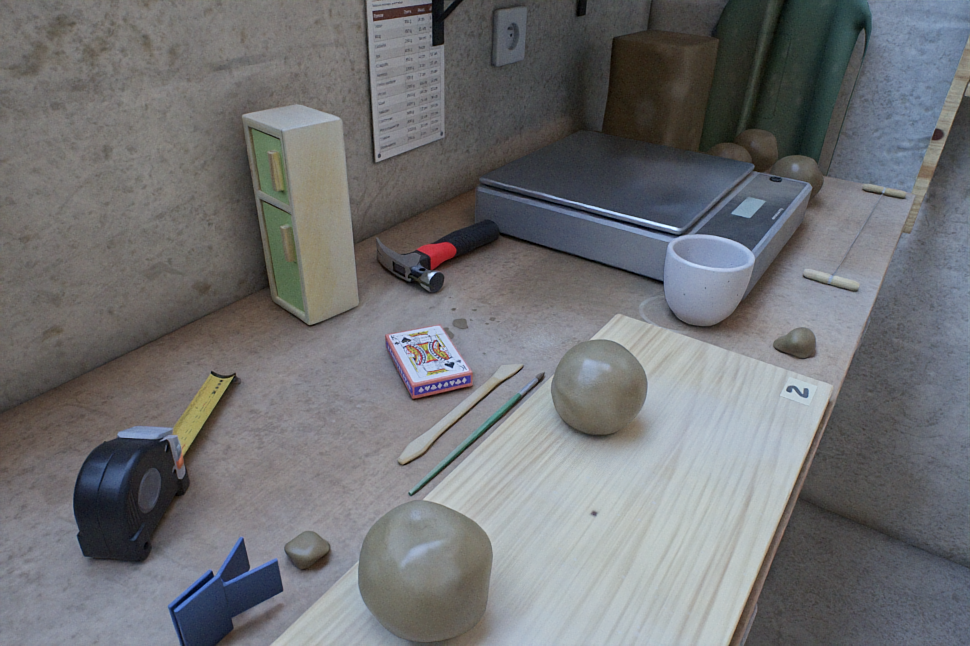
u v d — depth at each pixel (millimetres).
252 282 787
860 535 1667
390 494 524
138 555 456
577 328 740
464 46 976
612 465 532
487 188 924
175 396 620
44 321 605
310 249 687
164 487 490
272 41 707
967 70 1098
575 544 465
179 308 716
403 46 865
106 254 632
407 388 631
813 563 1591
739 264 743
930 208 1331
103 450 455
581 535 472
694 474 526
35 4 524
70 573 455
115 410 601
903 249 1388
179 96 643
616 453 544
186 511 504
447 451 567
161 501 487
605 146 1063
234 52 675
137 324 682
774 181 977
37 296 593
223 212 724
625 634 408
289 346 695
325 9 751
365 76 835
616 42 1128
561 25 1183
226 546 478
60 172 577
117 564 462
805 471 559
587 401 526
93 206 609
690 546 466
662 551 462
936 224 1336
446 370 632
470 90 1021
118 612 431
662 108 1120
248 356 678
